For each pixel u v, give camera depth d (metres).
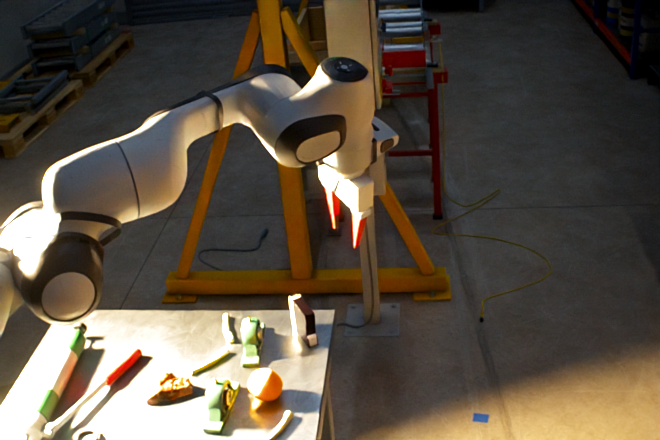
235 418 1.467
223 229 3.894
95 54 6.564
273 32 2.724
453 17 7.072
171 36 7.452
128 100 5.850
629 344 2.791
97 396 1.556
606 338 2.839
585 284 3.162
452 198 3.946
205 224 3.960
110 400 1.542
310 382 1.540
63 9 6.496
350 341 3.001
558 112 4.827
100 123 5.466
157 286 3.484
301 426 1.431
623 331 2.862
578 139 4.439
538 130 4.603
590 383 2.634
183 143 1.020
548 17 6.839
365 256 2.916
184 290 3.367
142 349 1.686
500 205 3.832
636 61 5.179
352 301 3.237
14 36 6.566
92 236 0.954
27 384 1.608
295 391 1.520
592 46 5.985
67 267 0.897
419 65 3.295
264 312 1.770
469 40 6.372
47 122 5.494
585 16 6.789
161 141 0.981
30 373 1.641
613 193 3.825
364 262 2.931
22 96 5.435
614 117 4.681
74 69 6.312
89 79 6.206
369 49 2.380
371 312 2.979
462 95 5.235
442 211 3.837
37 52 6.271
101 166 0.937
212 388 1.448
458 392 2.679
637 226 3.522
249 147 4.784
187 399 1.527
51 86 5.605
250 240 3.770
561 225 3.602
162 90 5.971
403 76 3.423
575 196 3.837
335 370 2.856
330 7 2.326
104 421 1.487
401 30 3.765
